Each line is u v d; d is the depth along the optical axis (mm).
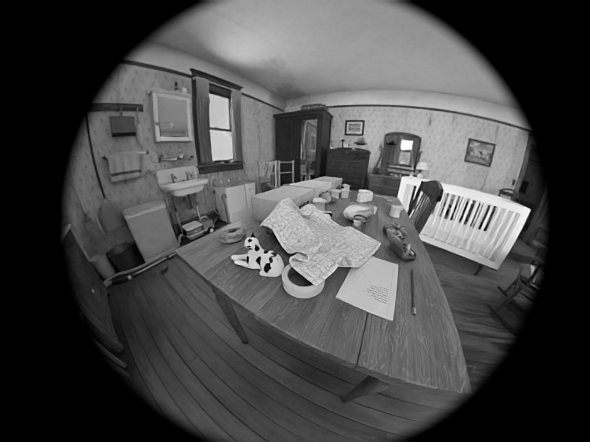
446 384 120
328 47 1326
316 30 1052
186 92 1310
